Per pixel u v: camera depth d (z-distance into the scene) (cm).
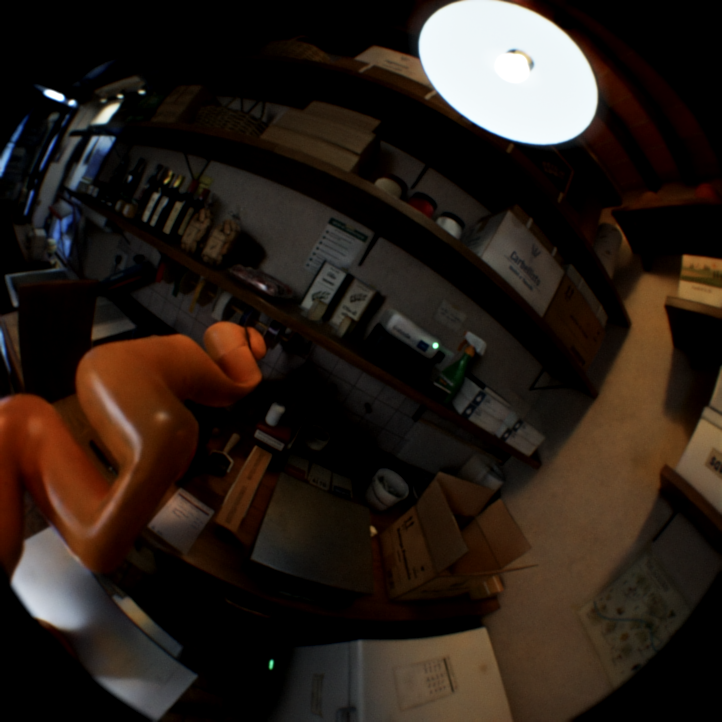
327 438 84.8
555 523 53.6
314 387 89.6
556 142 21.7
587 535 39.2
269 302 57.1
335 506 59.6
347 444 96.2
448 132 43.5
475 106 27.6
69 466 7.3
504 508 59.8
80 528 5.2
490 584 51.5
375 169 67.8
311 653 34.1
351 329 70.6
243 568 34.5
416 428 96.0
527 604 38.5
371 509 75.0
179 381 20.8
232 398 32.1
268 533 41.0
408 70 34.0
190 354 23.3
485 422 68.8
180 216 51.5
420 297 82.1
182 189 64.4
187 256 50.6
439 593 44.0
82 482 7.7
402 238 65.2
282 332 71.0
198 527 36.6
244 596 33.9
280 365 86.8
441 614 40.7
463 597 48.7
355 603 38.4
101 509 7.5
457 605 45.0
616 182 58.2
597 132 39.8
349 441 95.8
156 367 17.2
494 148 40.6
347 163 47.4
